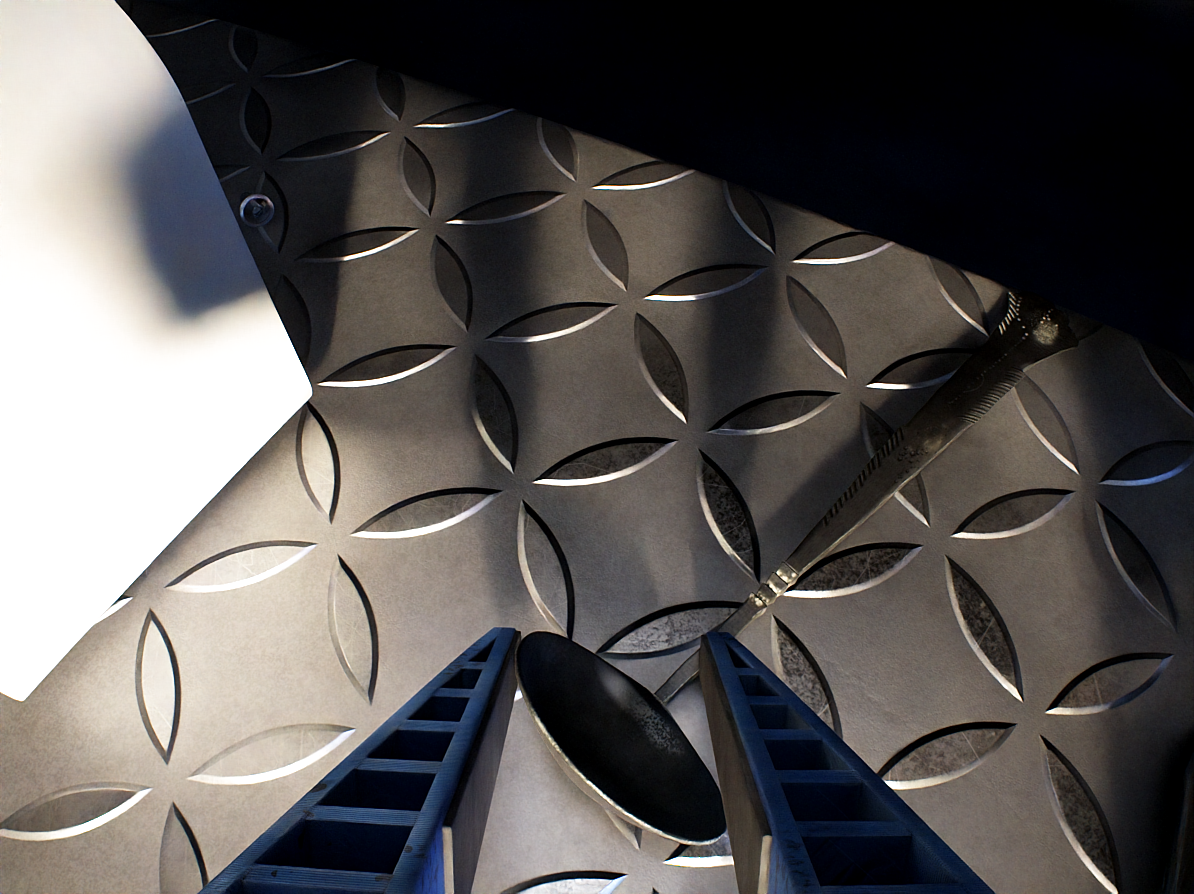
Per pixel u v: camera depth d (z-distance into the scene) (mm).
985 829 158
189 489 174
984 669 174
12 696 157
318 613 180
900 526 190
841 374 210
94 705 170
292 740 167
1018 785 162
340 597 182
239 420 177
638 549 187
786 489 194
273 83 265
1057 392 207
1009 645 176
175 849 157
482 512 192
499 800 162
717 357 212
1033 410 205
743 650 155
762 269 226
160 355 149
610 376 209
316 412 205
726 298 221
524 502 193
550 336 215
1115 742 166
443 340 215
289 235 232
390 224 234
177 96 125
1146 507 192
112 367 141
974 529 189
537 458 198
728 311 219
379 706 171
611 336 215
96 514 155
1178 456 198
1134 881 152
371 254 229
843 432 202
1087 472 196
